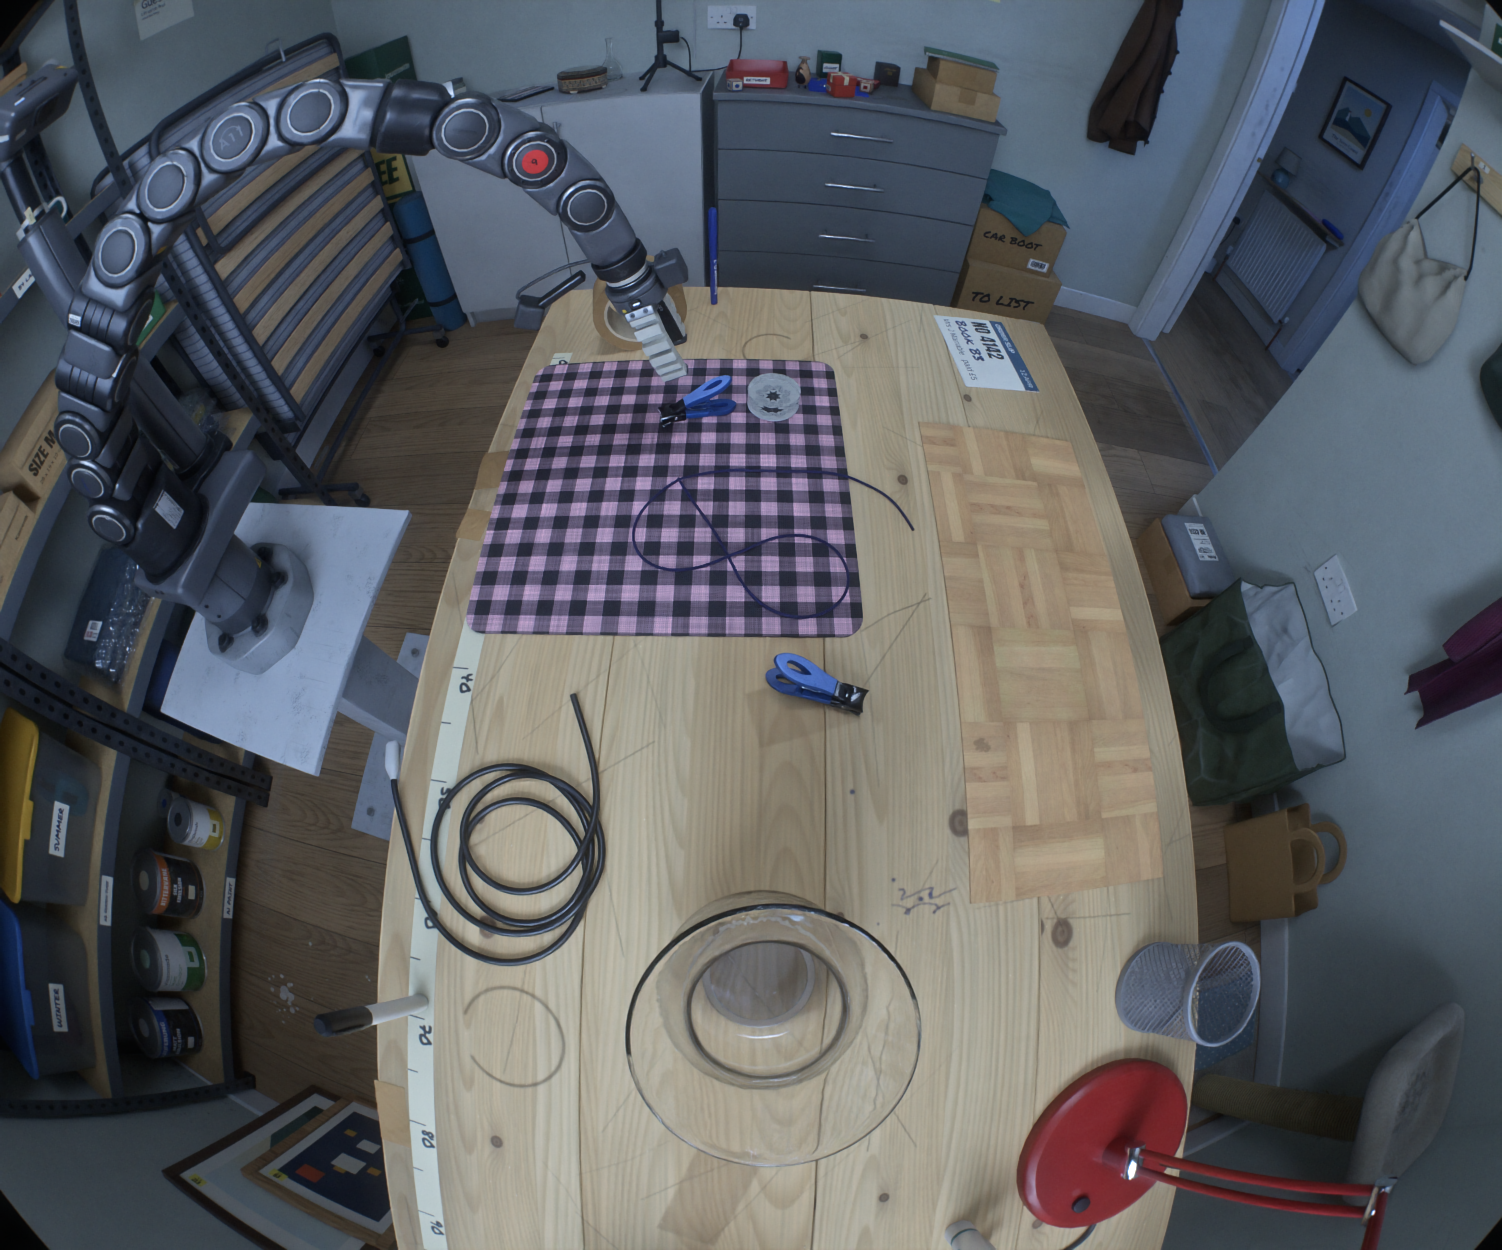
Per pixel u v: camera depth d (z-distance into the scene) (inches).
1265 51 27.63
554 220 56.78
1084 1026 13.65
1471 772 18.78
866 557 20.75
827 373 24.96
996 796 16.98
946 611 19.92
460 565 20.02
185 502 14.91
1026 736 17.87
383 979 13.47
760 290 28.06
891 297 67.79
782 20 44.17
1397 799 26.37
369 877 39.97
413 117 8.98
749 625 19.29
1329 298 64.30
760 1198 11.27
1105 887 15.72
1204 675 43.91
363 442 61.19
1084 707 18.36
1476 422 17.74
